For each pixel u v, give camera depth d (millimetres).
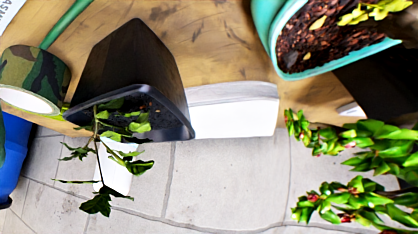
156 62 89
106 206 110
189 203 241
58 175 618
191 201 239
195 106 161
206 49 95
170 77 97
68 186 555
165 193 291
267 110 59
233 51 69
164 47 113
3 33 159
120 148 284
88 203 118
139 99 105
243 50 54
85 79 137
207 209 205
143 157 360
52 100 176
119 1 93
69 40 155
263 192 88
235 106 113
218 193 195
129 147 284
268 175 81
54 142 703
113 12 106
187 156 270
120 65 98
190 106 166
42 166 731
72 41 155
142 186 341
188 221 231
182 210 249
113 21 116
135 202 344
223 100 122
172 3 73
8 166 631
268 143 93
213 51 91
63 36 151
